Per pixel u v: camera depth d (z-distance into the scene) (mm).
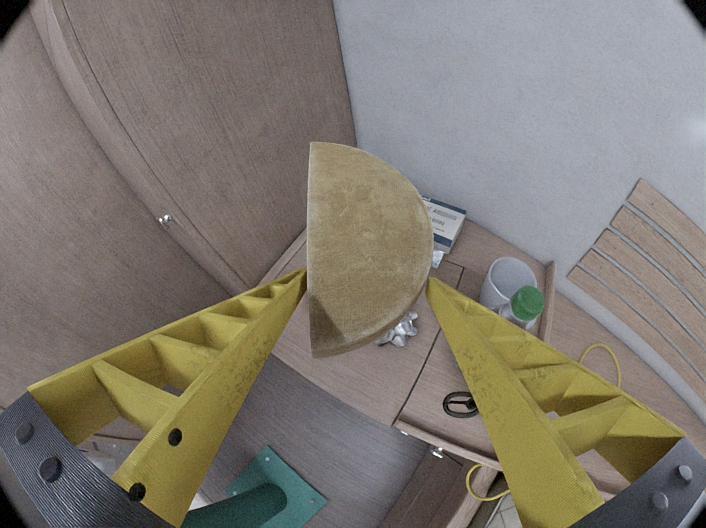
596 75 144
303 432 928
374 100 479
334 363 382
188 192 293
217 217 358
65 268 342
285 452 874
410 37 301
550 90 213
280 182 455
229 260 413
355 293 100
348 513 682
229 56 239
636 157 163
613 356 306
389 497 711
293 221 537
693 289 134
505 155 352
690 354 148
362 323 95
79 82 103
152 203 354
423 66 335
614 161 198
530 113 264
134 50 126
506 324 67
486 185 430
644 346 265
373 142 589
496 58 238
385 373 361
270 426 953
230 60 244
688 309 149
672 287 175
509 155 346
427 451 753
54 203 273
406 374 355
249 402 1030
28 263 229
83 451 175
